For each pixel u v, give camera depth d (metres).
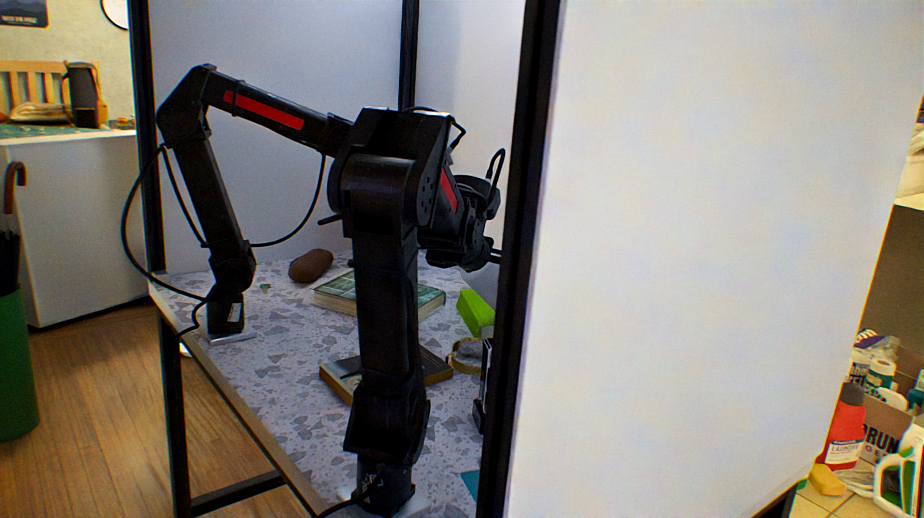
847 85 0.609
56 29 4.787
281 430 0.851
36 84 4.808
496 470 0.475
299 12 1.356
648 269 0.482
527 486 0.464
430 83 1.504
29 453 1.942
